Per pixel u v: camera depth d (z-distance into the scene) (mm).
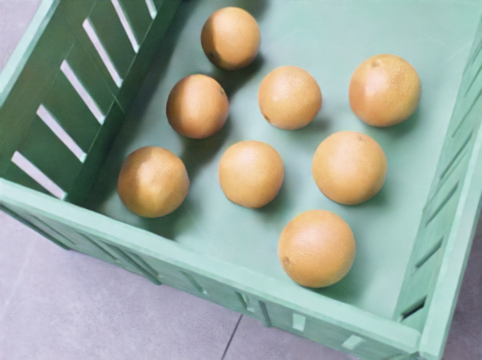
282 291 364
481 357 544
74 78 690
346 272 535
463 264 360
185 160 634
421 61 647
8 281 612
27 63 446
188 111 587
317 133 630
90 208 625
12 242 627
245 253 592
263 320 511
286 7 688
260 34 637
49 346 585
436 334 346
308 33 673
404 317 562
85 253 608
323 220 528
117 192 628
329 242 516
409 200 595
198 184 623
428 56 649
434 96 631
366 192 552
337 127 630
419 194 596
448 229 380
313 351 560
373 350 445
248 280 368
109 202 625
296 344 563
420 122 623
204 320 579
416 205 592
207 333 575
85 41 524
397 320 515
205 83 593
